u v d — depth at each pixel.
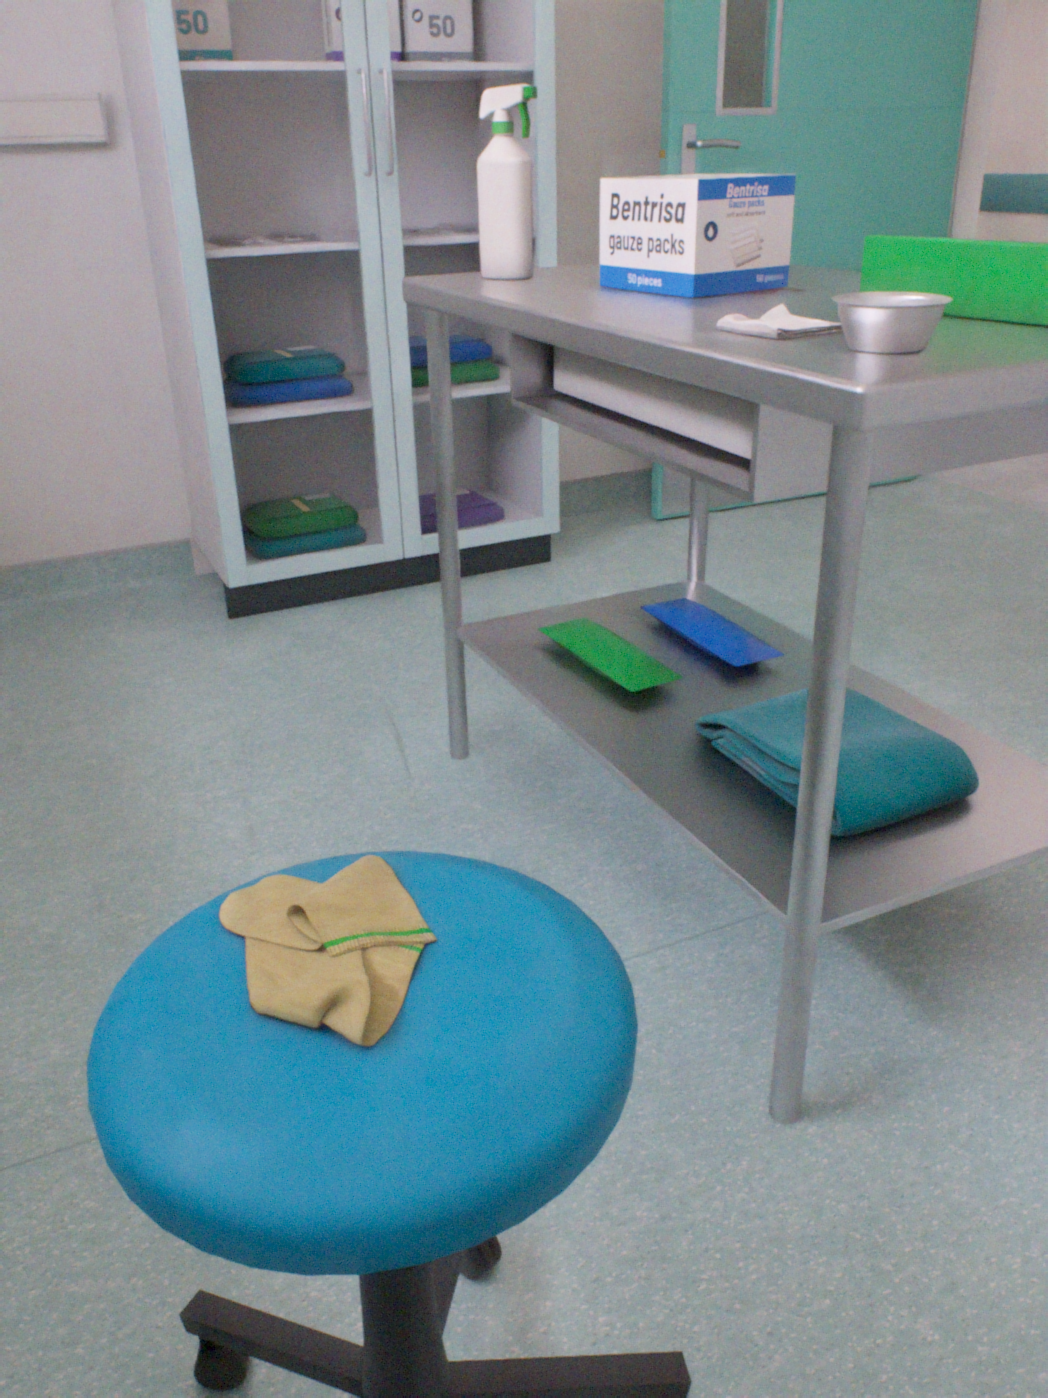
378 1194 0.604
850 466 1.000
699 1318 1.117
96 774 2.139
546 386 1.738
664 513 3.479
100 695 2.455
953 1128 1.323
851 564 1.039
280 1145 0.622
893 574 3.011
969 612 2.757
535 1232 1.210
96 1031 0.730
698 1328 1.107
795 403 1.005
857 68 3.165
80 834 1.950
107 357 2.841
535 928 0.787
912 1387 1.050
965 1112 1.344
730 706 1.736
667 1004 1.526
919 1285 1.143
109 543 3.015
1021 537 3.261
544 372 1.728
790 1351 1.084
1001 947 1.616
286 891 0.825
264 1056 0.681
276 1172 0.613
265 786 2.082
